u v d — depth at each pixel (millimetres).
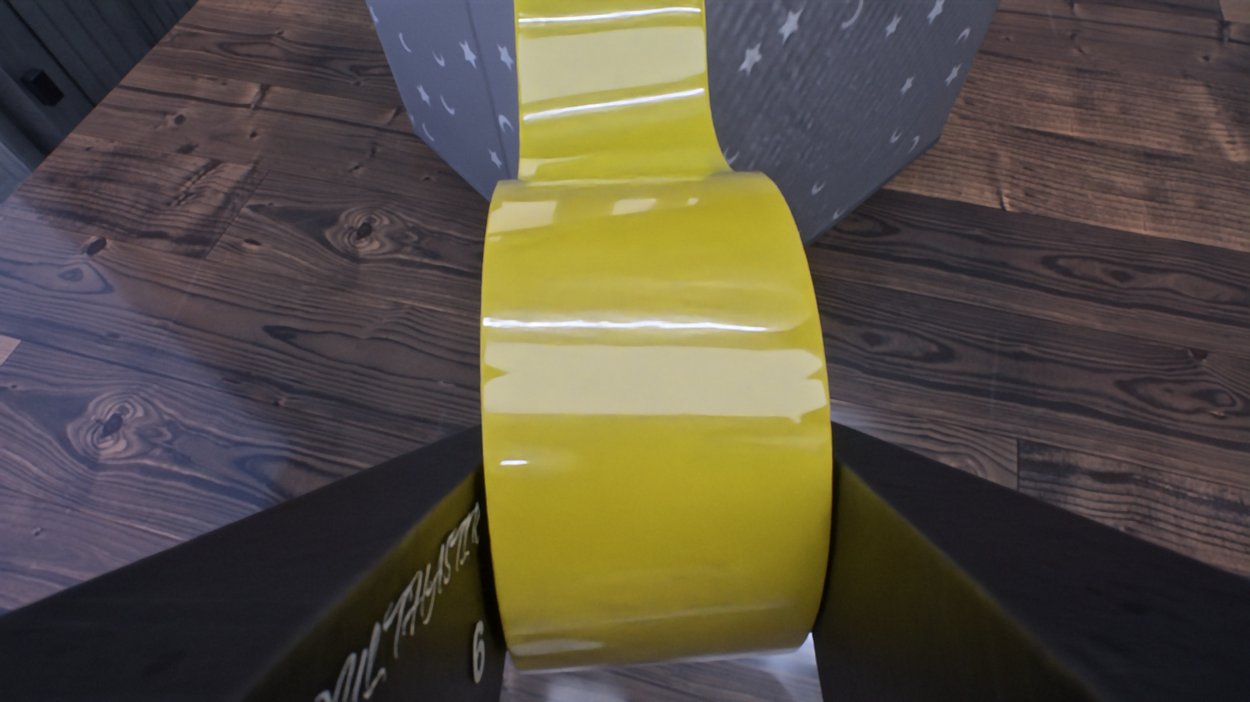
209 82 549
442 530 60
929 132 465
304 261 452
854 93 346
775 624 82
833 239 448
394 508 58
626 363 74
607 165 125
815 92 317
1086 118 498
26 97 1470
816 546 76
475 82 367
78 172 501
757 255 79
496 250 79
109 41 1836
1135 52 534
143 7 1831
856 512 67
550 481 72
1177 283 422
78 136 521
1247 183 462
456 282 439
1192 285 421
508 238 80
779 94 296
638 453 73
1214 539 343
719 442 73
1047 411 381
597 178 95
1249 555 338
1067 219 450
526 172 125
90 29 1780
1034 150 483
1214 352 397
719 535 75
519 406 72
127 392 405
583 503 73
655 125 133
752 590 78
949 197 463
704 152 126
